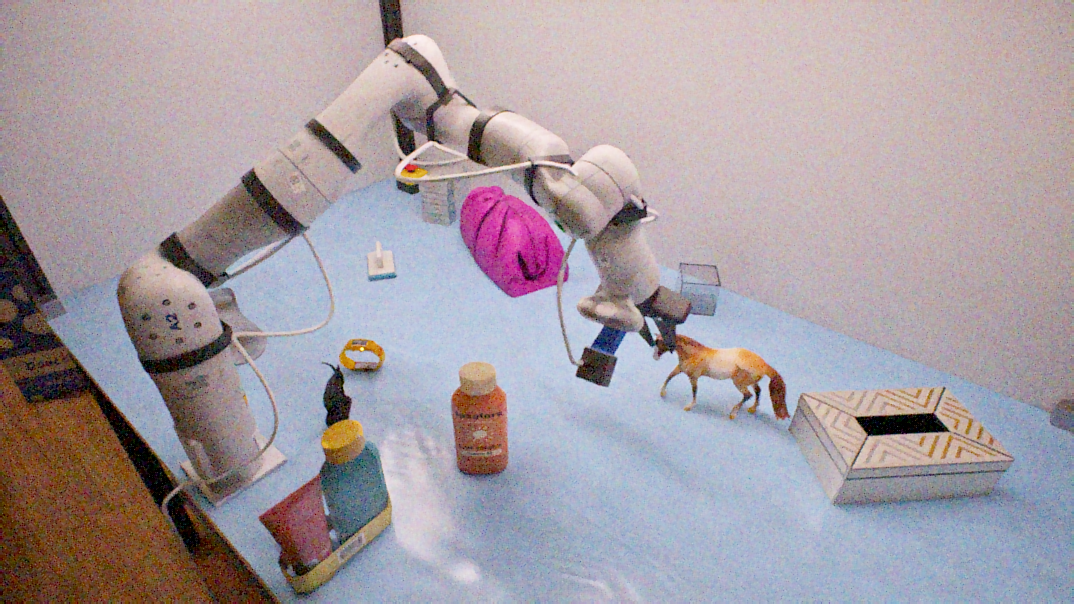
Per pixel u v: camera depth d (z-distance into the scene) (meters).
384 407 0.969
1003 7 0.795
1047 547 0.765
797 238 1.123
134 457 1.431
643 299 0.736
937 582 0.724
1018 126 0.839
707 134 1.149
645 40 1.148
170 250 0.698
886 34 0.893
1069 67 0.779
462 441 0.815
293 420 0.943
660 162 1.245
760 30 1.005
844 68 0.948
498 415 0.789
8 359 2.051
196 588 1.580
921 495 0.817
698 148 1.174
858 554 0.754
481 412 0.780
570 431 0.928
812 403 0.868
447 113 0.773
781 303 1.205
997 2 0.797
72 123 1.138
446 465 0.869
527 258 1.222
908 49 0.883
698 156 1.182
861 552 0.757
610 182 0.600
